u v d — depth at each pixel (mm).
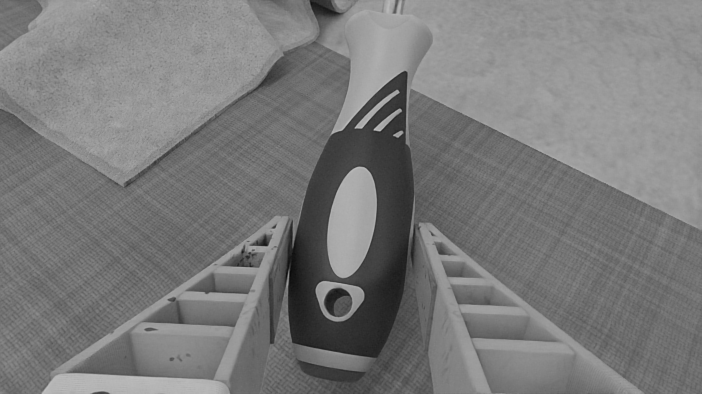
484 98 278
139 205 218
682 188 241
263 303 109
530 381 94
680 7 352
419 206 224
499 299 112
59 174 227
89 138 239
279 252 128
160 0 261
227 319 105
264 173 233
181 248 205
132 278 195
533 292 199
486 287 115
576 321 191
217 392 77
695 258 212
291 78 279
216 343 92
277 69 284
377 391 171
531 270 205
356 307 130
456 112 266
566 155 252
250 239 133
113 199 219
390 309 135
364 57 155
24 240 204
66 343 177
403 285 141
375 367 177
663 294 201
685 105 281
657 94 287
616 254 212
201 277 111
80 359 82
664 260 211
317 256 133
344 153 142
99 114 250
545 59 304
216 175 231
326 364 131
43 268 196
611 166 248
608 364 181
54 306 186
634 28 331
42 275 194
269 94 269
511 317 103
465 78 289
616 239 217
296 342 136
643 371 180
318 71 284
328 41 307
